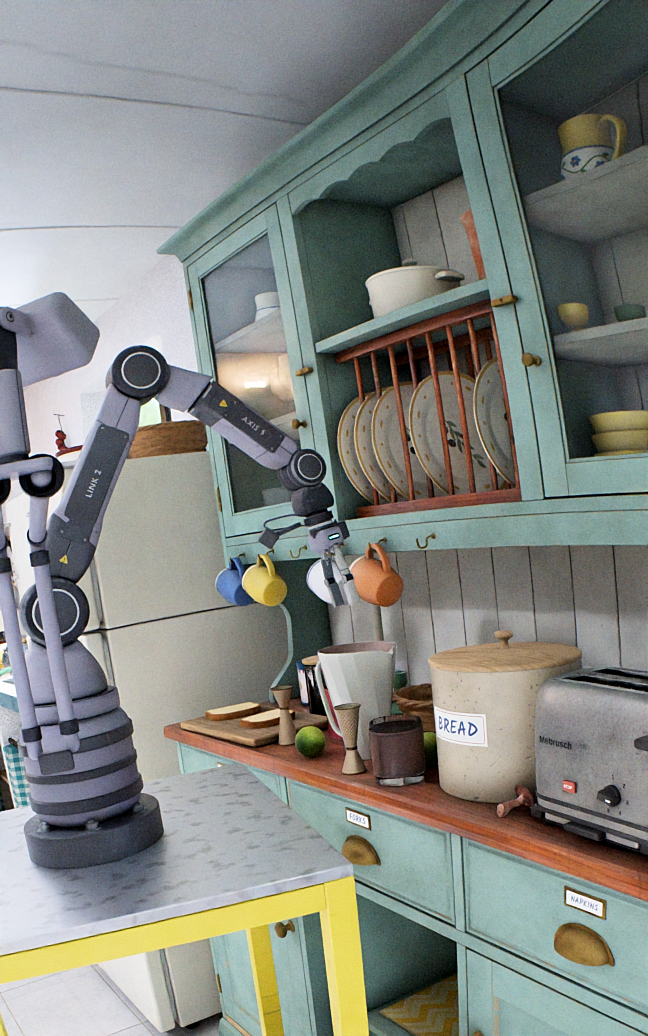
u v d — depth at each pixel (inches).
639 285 40.95
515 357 40.95
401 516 54.19
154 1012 90.40
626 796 35.55
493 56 32.51
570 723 37.81
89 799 44.77
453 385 52.34
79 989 106.47
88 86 47.24
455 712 45.87
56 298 23.04
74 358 24.52
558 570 56.22
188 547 80.53
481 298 42.72
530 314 38.72
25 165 58.13
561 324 42.65
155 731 83.14
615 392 45.97
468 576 64.59
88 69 45.10
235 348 70.28
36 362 24.80
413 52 35.07
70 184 64.27
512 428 45.70
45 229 74.19
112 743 44.80
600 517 40.09
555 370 39.07
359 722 57.00
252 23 42.23
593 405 45.13
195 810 52.18
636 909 36.09
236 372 72.78
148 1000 91.12
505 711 43.98
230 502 73.64
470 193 38.13
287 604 81.02
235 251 60.40
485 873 45.28
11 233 73.09
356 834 55.99
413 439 51.06
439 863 48.77
